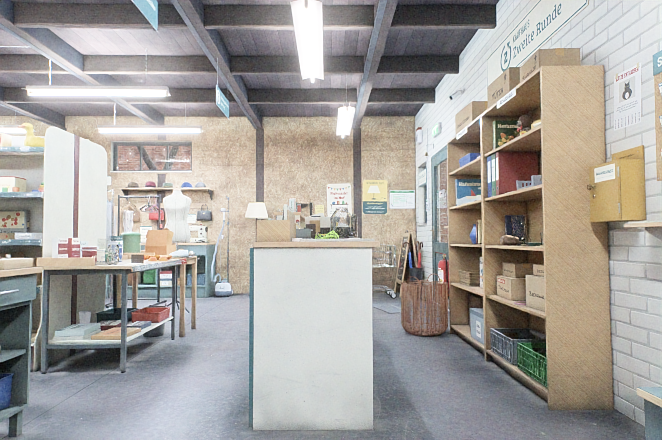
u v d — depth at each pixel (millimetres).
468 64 5040
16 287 2149
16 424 2212
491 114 3513
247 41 4979
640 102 2302
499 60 4126
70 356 3703
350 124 6572
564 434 2199
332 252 2281
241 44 5055
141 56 5352
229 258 7902
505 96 3082
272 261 2277
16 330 2270
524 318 3500
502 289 3354
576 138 2567
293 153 7982
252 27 4207
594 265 2540
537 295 2777
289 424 2247
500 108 3353
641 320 2303
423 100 6533
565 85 2578
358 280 2277
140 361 3528
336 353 2262
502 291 3354
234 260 7901
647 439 1329
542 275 2757
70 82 6284
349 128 6812
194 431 2239
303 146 7988
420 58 5378
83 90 5112
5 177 3567
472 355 3662
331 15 4207
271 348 2260
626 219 2258
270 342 2261
